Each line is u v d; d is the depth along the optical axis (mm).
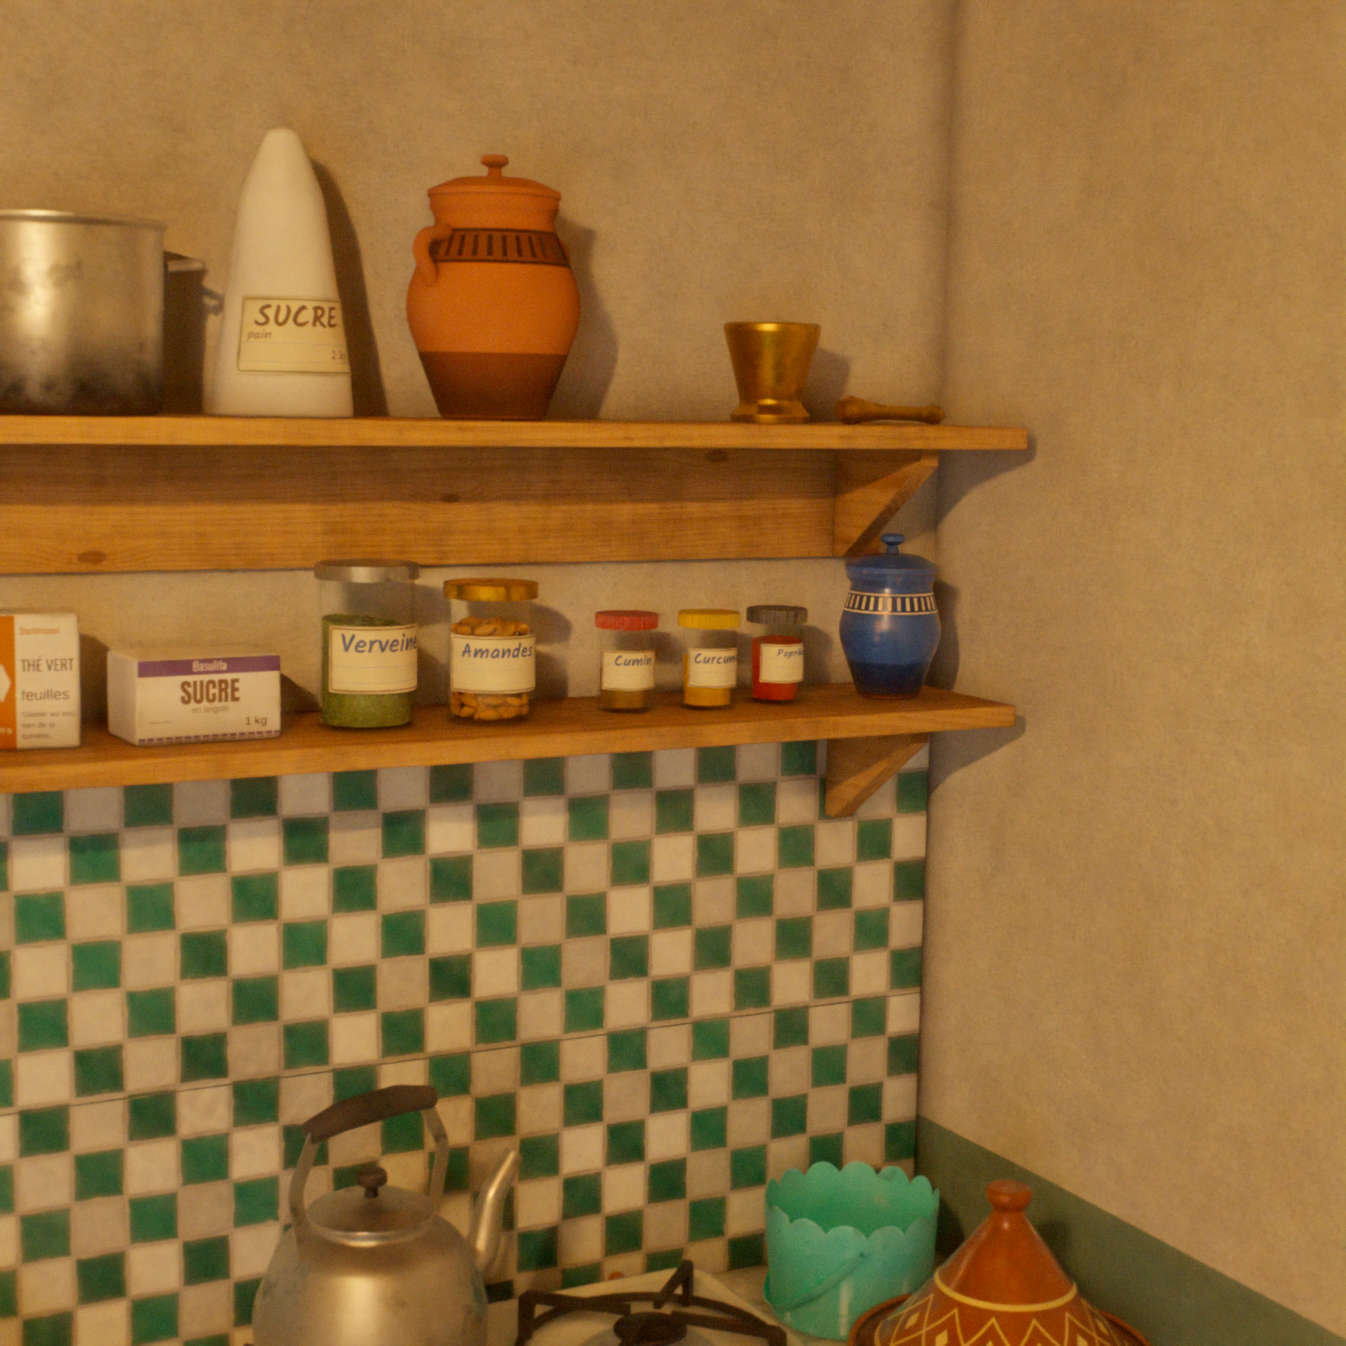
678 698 2228
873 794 2402
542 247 1960
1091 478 2174
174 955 2052
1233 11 1971
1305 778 1933
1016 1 2246
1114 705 2158
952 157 2356
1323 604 1905
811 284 2300
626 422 2015
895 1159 2478
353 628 1951
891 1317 2099
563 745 1991
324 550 2071
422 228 1940
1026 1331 1996
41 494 1941
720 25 2213
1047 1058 2279
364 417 1999
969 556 2359
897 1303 2185
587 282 2180
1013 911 2319
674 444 2006
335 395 1896
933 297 2373
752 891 2344
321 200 1897
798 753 2350
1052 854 2255
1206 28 2003
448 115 2090
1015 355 2274
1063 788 2234
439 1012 2188
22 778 1766
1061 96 2190
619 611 2143
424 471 2108
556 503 2178
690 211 2224
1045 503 2240
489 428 1919
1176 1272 2114
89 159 1939
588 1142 2287
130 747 1866
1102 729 2176
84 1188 2039
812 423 2193
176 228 1982
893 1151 2476
